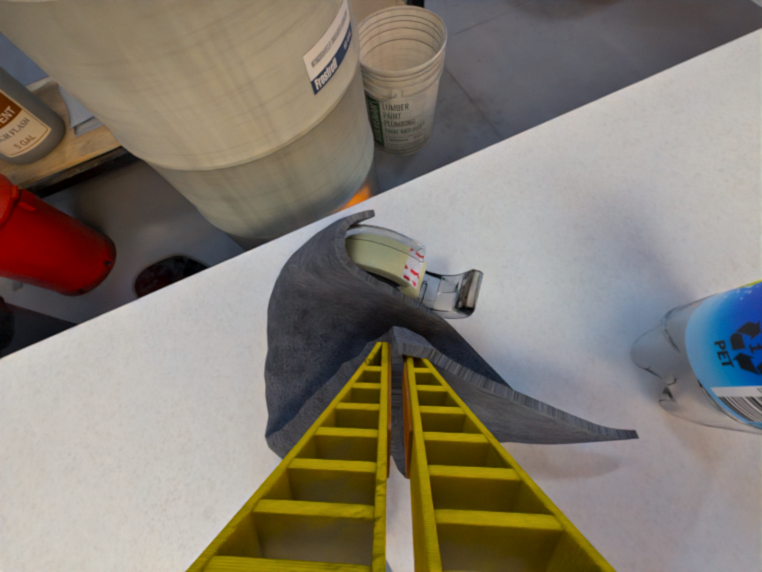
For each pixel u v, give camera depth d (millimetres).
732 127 246
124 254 1258
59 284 1126
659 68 1281
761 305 125
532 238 234
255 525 56
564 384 199
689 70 269
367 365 102
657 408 189
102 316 251
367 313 211
